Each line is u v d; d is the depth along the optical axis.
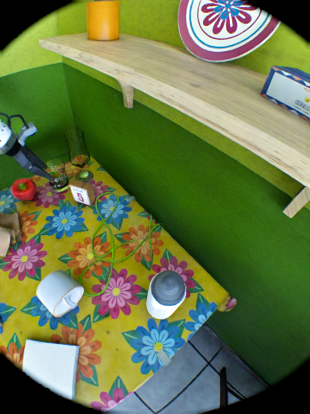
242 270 0.588
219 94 0.193
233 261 0.602
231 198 0.489
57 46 0.350
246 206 0.464
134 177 0.857
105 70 0.268
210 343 1.034
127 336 0.432
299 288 0.444
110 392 0.350
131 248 0.585
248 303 0.644
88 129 1.006
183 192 0.632
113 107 0.712
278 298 0.518
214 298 0.510
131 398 0.822
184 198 0.644
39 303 0.455
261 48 0.278
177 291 0.342
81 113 0.978
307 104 0.171
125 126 0.712
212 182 0.513
